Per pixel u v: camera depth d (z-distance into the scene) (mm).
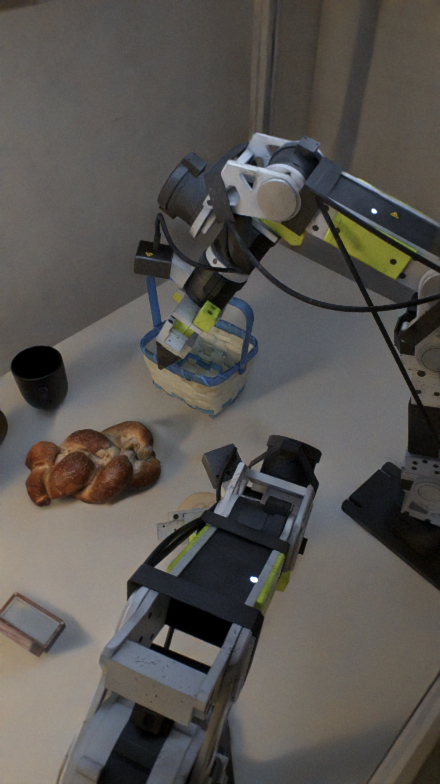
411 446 702
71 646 746
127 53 1105
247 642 338
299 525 511
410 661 736
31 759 660
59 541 850
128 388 1067
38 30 956
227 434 992
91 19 1016
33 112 1023
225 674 327
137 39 1106
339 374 1095
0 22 905
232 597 387
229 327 1020
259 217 568
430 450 693
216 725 319
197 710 294
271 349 1143
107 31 1050
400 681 719
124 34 1080
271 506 514
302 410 1031
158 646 399
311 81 1587
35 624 759
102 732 319
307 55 1517
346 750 667
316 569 822
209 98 1329
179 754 314
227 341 1036
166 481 924
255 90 1164
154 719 323
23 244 1149
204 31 1218
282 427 1003
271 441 621
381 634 759
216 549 447
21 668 727
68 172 1142
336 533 861
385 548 845
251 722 687
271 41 1090
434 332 573
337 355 1131
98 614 775
